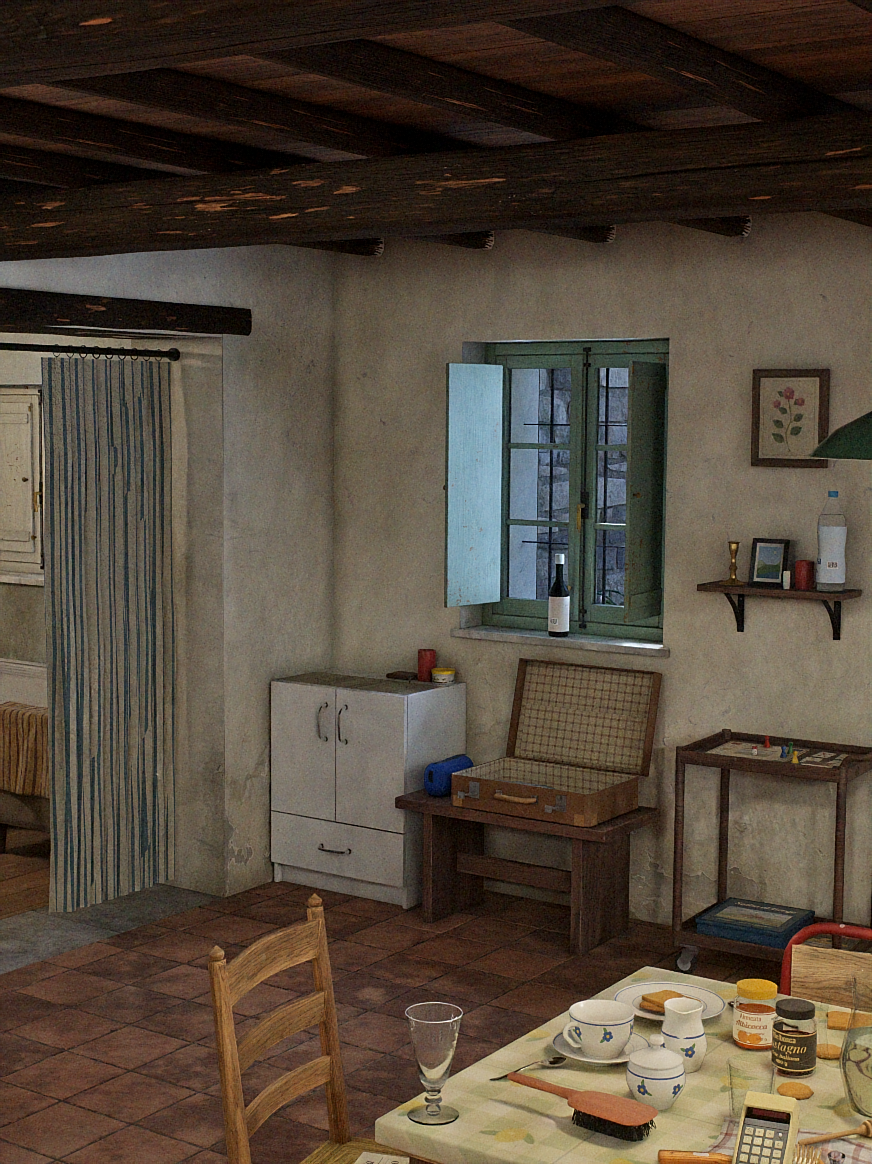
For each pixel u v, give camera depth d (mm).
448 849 6030
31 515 7843
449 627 6409
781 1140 2258
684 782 5390
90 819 5962
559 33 2646
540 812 5633
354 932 5872
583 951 5650
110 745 6031
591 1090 2566
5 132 3678
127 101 3302
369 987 5304
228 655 6212
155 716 6227
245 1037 2882
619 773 5860
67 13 1952
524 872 5921
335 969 5473
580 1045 2670
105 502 5937
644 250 5834
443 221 3916
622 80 3403
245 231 4233
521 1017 5053
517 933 5868
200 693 6269
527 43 3077
